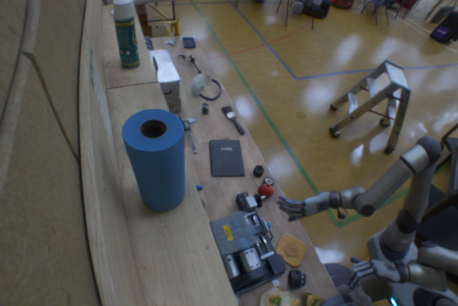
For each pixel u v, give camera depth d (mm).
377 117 2955
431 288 666
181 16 3777
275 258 836
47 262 155
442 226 1890
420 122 3080
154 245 523
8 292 122
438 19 6224
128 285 343
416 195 837
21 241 133
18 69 185
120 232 415
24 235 137
